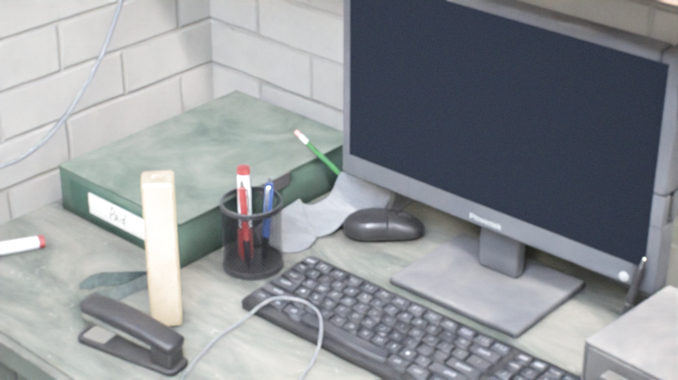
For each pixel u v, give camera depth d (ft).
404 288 5.889
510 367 5.276
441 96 5.661
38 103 6.614
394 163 5.977
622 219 5.278
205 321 5.690
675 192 5.167
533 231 5.596
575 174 5.350
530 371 5.252
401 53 5.722
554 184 5.436
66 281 5.961
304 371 5.361
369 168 6.092
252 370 5.389
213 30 7.295
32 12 6.416
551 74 5.254
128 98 7.031
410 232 6.202
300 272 5.891
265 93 7.182
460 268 5.986
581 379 4.903
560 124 5.311
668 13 5.356
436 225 6.397
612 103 5.118
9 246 6.130
